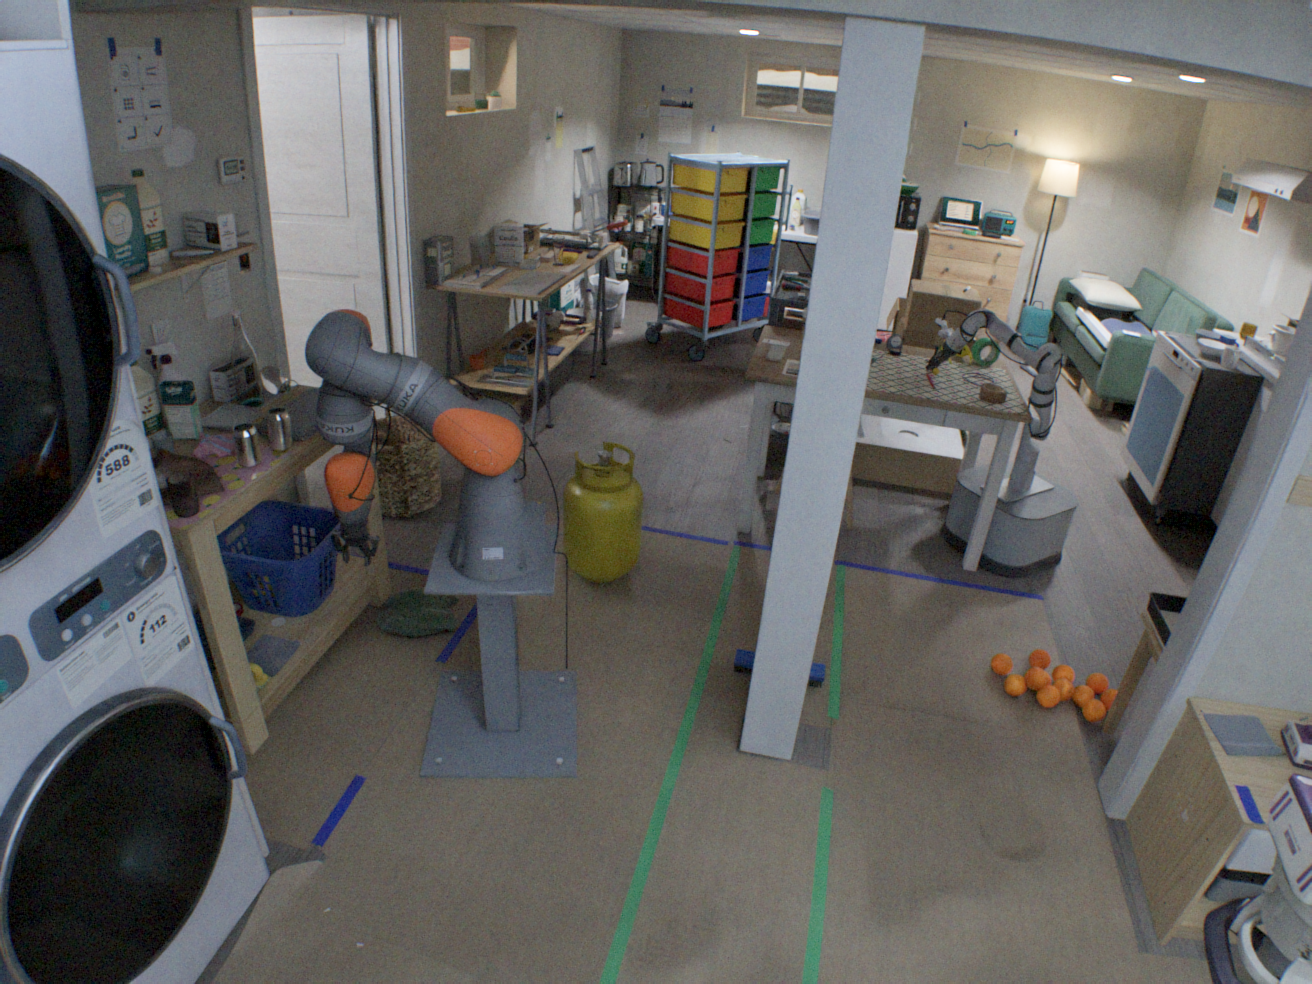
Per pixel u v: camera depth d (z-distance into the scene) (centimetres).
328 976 167.7
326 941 175.4
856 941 186.3
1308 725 177.2
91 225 111.3
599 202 613.7
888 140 157.4
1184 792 191.3
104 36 184.5
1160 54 134.2
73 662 120.7
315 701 245.2
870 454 402.3
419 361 188.0
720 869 203.7
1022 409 306.2
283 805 208.8
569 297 573.0
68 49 99.8
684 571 325.6
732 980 176.1
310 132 343.7
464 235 421.6
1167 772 202.7
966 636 298.5
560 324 492.6
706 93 633.6
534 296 377.5
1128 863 207.8
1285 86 139.7
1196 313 490.5
